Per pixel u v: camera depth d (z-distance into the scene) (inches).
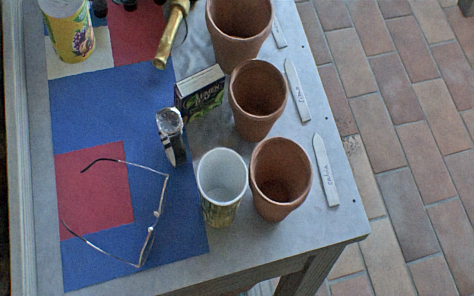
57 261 29.00
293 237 30.90
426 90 79.27
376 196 70.59
